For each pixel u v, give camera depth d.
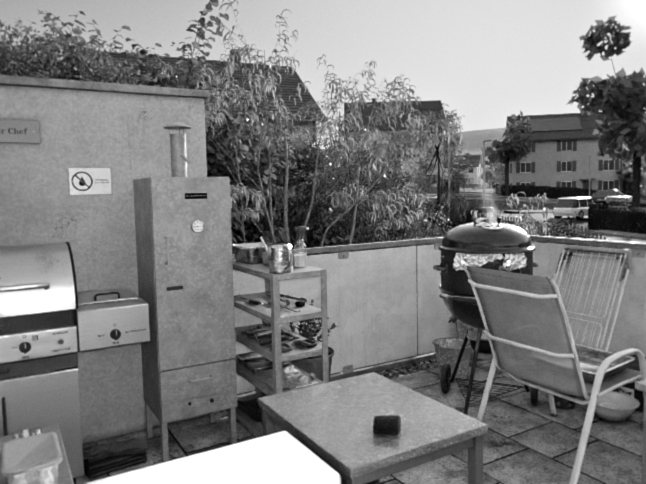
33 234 2.993
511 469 2.781
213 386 3.010
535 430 3.219
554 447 3.005
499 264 3.227
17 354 2.415
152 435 3.245
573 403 3.585
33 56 3.770
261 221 9.137
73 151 3.069
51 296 2.489
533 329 2.748
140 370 3.322
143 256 3.021
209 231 2.950
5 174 2.911
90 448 2.925
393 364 4.300
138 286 3.179
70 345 2.521
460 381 4.060
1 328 2.418
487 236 3.258
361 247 4.085
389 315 4.257
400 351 4.332
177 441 3.195
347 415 1.636
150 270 2.897
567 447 3.001
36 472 1.237
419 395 1.781
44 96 2.982
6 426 2.393
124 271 3.243
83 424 3.176
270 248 2.813
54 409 2.523
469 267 2.909
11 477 1.217
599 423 3.295
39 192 2.996
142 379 3.331
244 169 9.222
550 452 2.950
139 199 3.023
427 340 4.467
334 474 1.319
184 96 3.358
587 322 4.088
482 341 3.459
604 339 3.980
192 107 3.391
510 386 3.667
